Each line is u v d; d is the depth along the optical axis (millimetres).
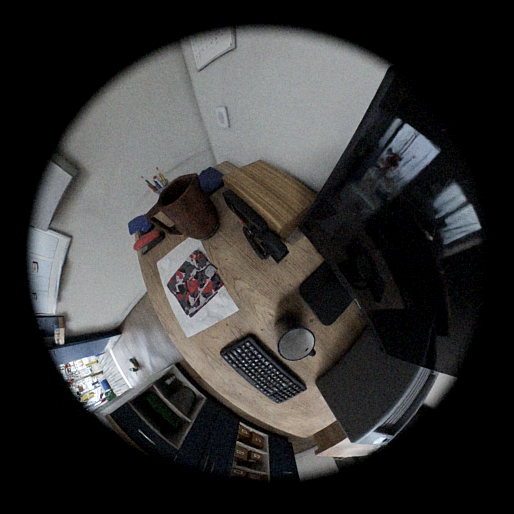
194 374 696
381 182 50
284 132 171
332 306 259
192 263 296
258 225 233
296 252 316
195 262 298
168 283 273
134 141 161
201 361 221
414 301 52
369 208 74
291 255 314
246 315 269
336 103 58
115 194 248
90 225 190
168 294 278
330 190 100
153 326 833
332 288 274
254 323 262
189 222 221
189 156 425
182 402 349
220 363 223
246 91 104
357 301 150
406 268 58
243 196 240
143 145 206
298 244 323
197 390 560
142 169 289
